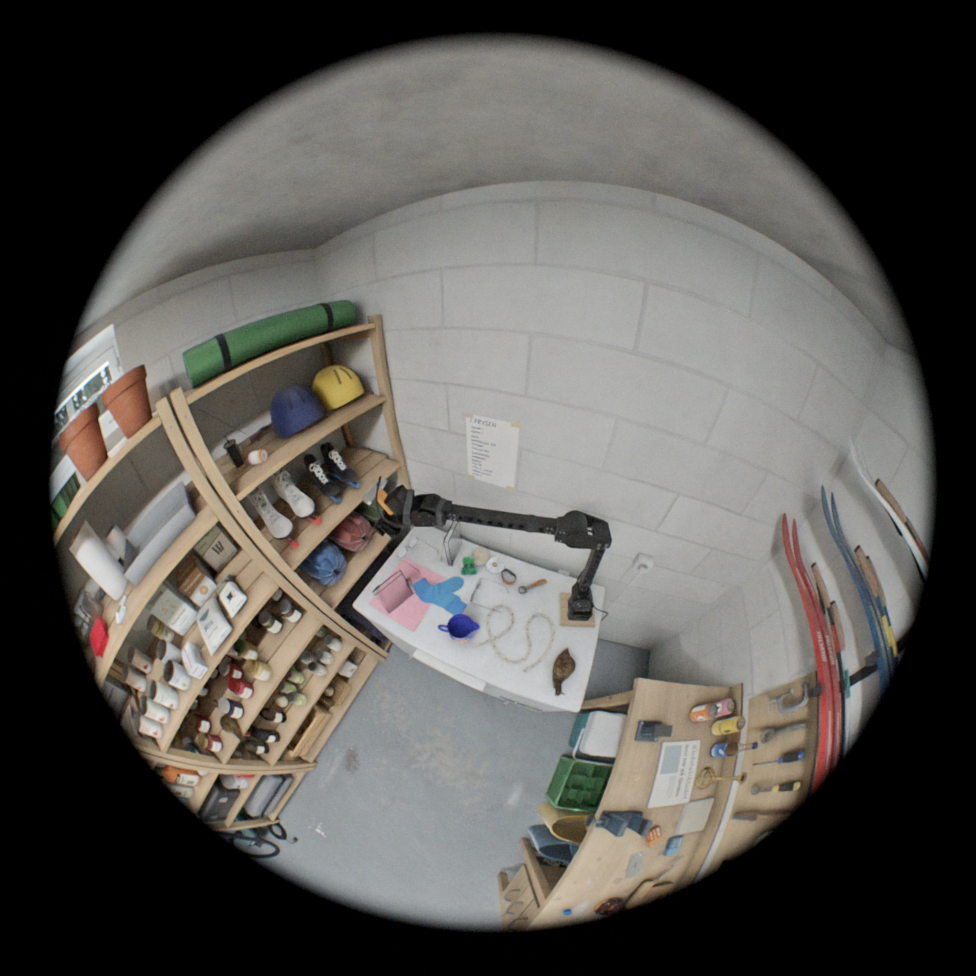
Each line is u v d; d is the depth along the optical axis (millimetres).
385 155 195
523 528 638
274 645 692
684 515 758
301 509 767
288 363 805
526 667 782
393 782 740
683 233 302
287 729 596
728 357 431
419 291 668
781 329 294
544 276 526
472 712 1181
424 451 1109
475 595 1018
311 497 948
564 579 1081
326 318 614
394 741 969
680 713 528
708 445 590
